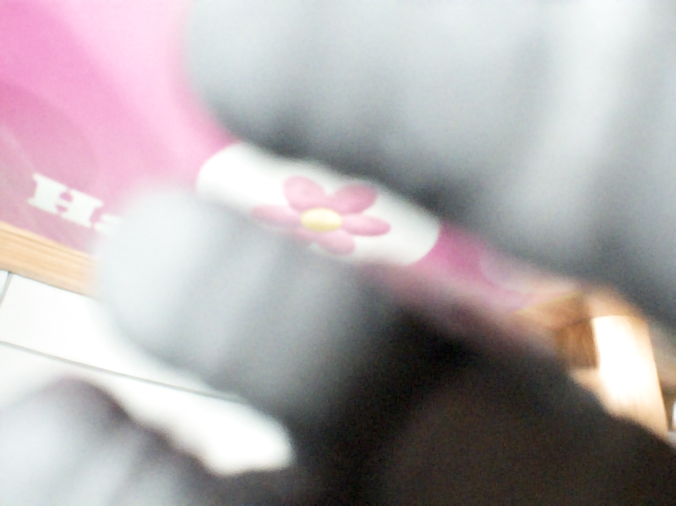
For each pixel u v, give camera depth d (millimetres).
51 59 89
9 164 124
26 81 95
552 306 361
